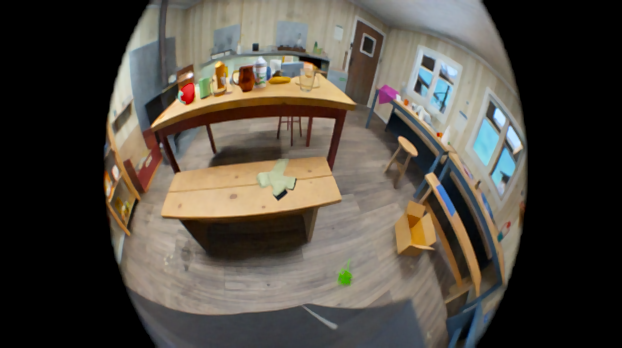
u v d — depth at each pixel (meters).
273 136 1.632
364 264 0.806
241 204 0.485
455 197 1.062
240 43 1.774
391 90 1.683
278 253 0.775
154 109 0.574
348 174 1.416
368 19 2.006
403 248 0.812
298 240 0.866
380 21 2.015
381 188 1.367
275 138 1.609
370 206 1.175
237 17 1.385
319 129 1.958
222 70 0.482
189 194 0.417
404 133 2.147
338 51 2.484
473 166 0.831
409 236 0.761
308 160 0.746
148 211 0.406
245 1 1.227
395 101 1.549
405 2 0.853
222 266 0.591
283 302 0.575
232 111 0.508
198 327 0.050
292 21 1.851
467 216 0.787
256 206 0.498
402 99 1.814
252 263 0.682
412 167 1.865
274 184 0.575
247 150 1.370
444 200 0.734
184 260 0.460
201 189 0.464
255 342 0.069
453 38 0.593
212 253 0.614
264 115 0.582
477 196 0.431
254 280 0.615
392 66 2.441
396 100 1.527
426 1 0.481
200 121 0.454
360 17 1.974
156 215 0.470
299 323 0.149
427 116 1.251
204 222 0.585
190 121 0.422
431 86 1.550
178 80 0.340
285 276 0.686
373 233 0.987
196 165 1.044
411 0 0.707
